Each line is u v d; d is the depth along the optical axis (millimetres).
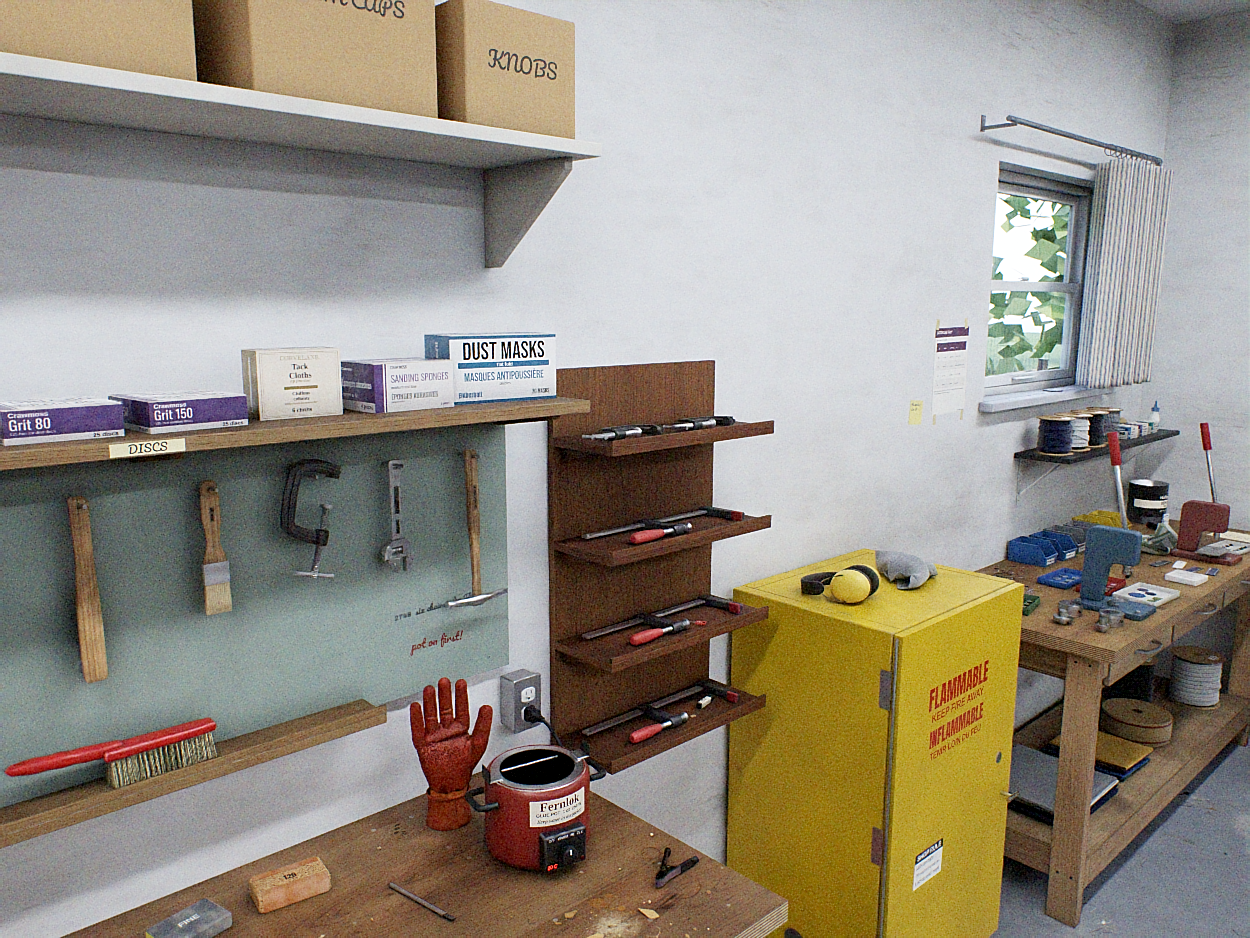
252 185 1523
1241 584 3664
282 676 1640
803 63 2415
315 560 1603
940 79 2858
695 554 2336
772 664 2380
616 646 2029
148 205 1423
